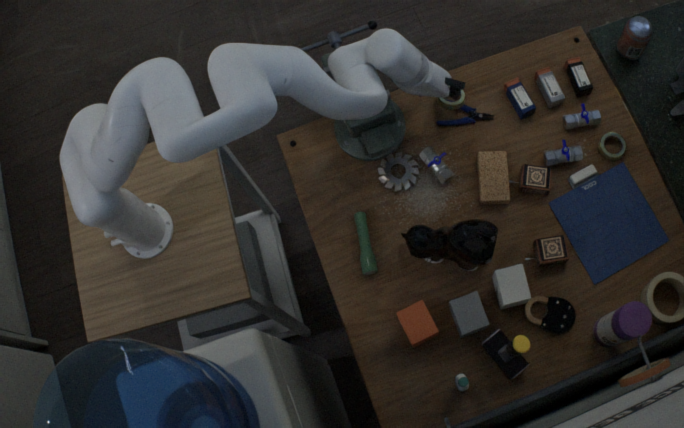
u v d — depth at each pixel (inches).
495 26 95.58
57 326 90.84
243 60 40.59
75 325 90.55
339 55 47.93
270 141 94.66
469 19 96.41
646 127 56.95
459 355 52.84
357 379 83.93
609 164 55.66
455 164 57.40
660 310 51.57
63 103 101.26
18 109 102.26
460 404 51.71
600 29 60.23
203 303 56.43
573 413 41.94
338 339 85.69
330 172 58.59
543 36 94.22
